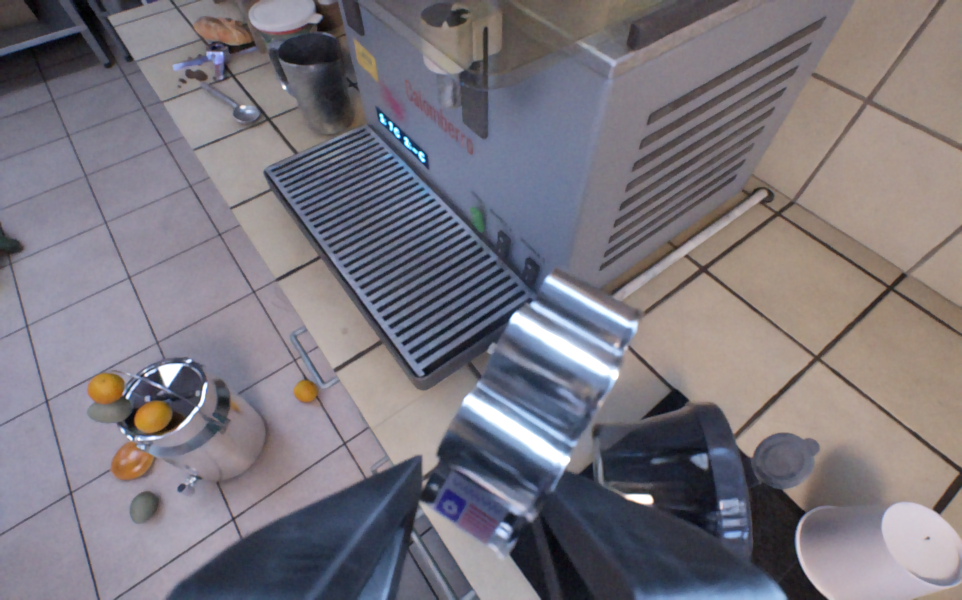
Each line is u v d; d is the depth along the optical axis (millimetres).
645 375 508
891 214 554
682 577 67
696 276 578
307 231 557
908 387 496
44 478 1334
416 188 590
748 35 354
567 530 95
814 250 597
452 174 535
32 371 1516
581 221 393
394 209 572
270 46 682
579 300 121
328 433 1394
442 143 515
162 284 1697
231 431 1193
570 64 306
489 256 556
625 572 69
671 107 354
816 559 392
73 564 1216
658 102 340
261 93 795
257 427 1323
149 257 1766
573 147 344
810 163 599
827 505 435
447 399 496
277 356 1534
